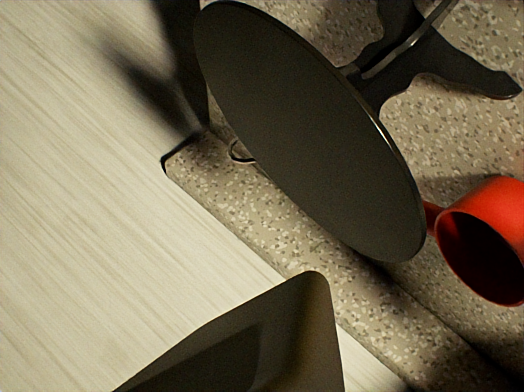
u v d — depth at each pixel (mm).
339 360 70
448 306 574
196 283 628
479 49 421
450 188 501
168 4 768
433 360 574
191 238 647
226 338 76
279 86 378
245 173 653
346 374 591
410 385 578
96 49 743
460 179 489
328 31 499
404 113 492
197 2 768
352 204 390
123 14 763
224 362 72
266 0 525
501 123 439
